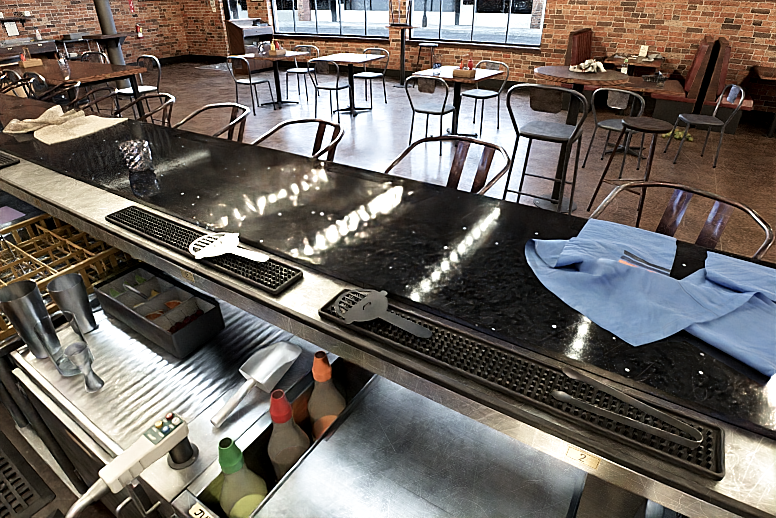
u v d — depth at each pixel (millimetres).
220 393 979
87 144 1592
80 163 1407
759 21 5719
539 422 545
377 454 866
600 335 681
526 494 791
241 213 1065
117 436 890
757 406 555
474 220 1025
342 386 1140
